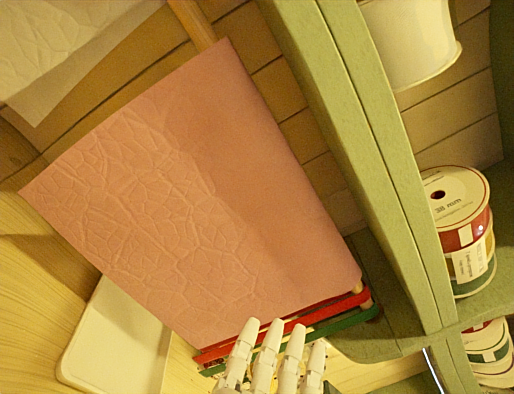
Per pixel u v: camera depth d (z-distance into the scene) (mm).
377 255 484
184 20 211
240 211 291
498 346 414
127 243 304
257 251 319
